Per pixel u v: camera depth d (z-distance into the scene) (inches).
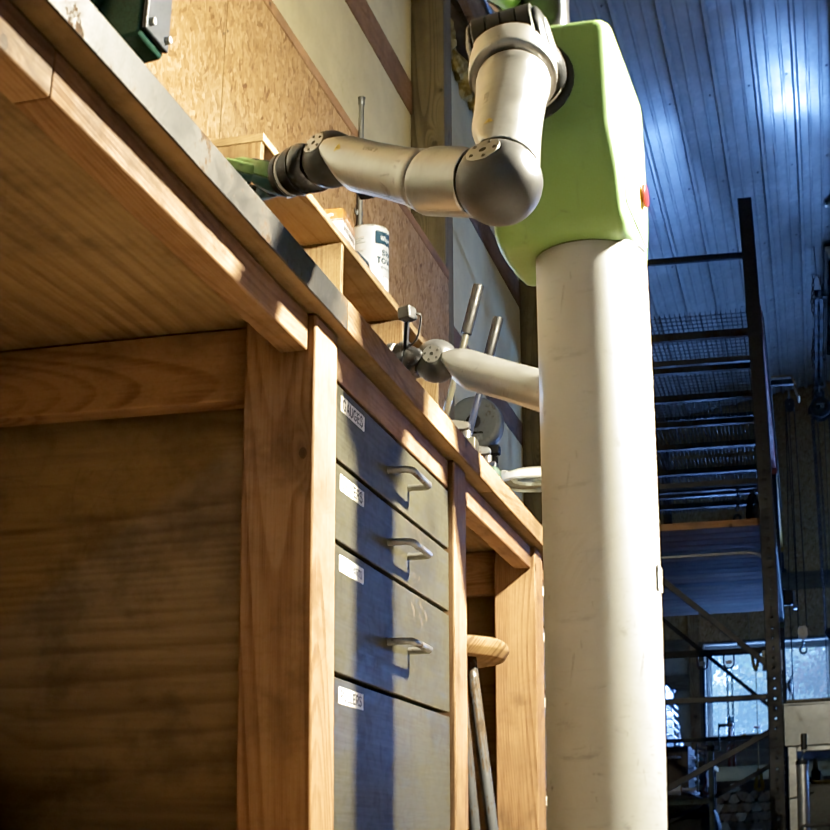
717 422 395.74
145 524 73.74
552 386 77.64
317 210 134.21
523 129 65.95
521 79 69.51
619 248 78.61
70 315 70.57
